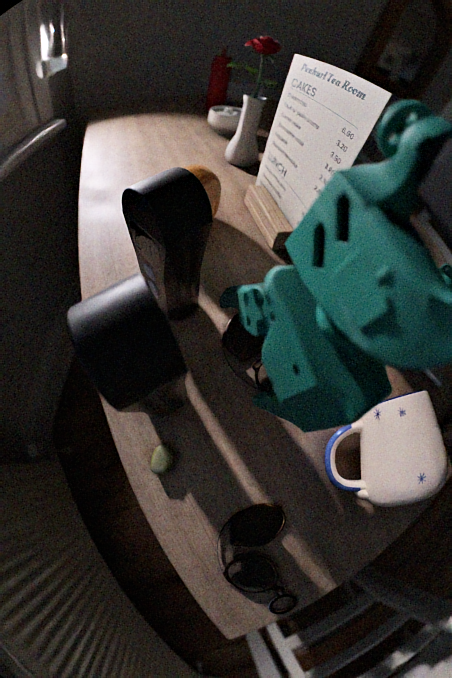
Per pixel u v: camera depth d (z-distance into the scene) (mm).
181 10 292
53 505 462
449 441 224
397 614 261
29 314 576
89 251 243
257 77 764
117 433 187
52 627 143
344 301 67
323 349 81
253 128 290
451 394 272
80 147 714
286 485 197
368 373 85
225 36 486
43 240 544
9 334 495
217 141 384
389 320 56
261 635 526
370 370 86
